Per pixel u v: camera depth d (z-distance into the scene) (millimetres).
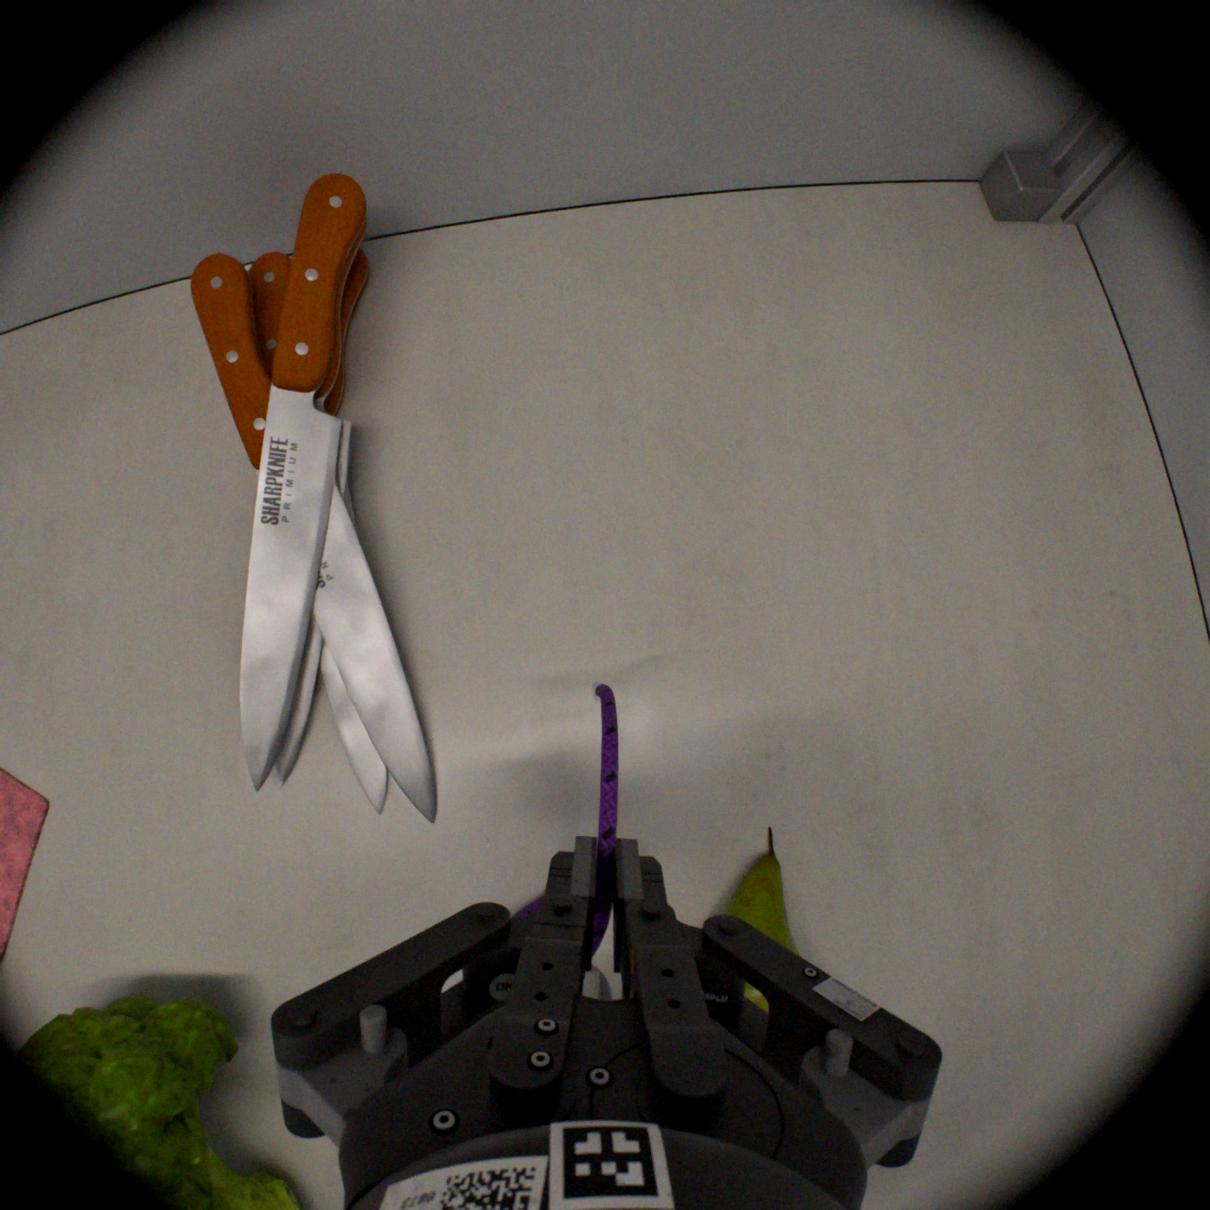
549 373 390
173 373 385
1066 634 376
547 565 373
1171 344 367
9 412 379
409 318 393
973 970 347
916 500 385
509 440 383
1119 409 399
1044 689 371
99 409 380
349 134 318
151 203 327
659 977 120
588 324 395
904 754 363
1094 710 370
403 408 385
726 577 375
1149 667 375
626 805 356
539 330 394
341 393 376
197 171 315
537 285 398
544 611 370
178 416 381
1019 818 360
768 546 378
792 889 351
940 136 376
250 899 343
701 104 338
